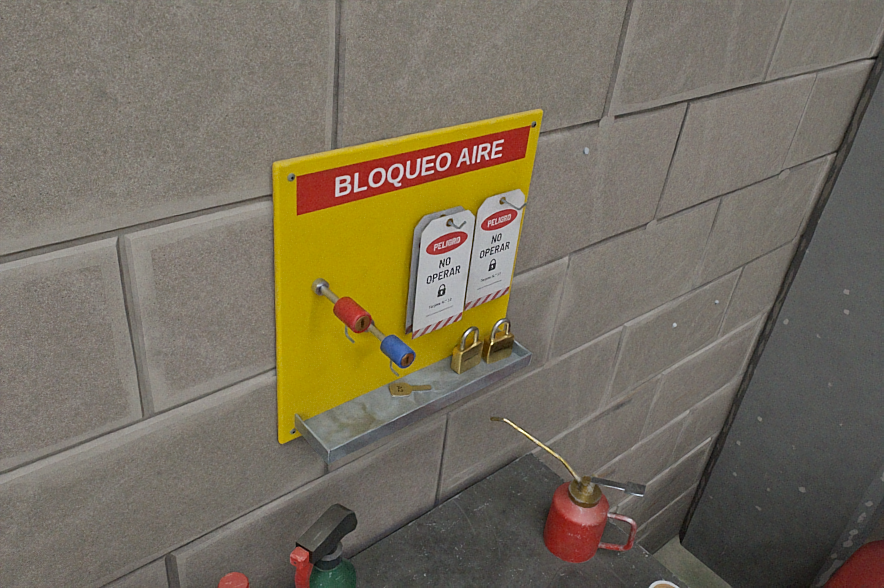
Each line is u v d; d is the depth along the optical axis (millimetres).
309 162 664
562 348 1177
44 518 673
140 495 736
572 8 808
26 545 674
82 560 727
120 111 544
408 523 1130
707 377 1702
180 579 837
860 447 1671
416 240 788
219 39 566
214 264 664
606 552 1072
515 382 1130
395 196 755
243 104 606
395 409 860
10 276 548
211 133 600
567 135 915
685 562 2126
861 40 1360
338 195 704
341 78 661
